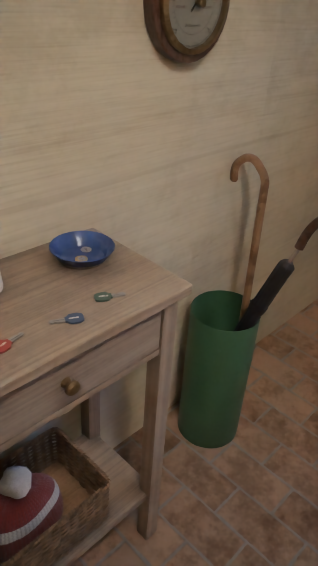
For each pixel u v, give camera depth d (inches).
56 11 31.36
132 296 33.08
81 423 51.77
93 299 32.44
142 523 49.73
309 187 69.38
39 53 31.72
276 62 51.03
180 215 50.06
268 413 66.74
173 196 47.94
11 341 28.08
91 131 37.38
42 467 47.67
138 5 35.69
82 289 33.33
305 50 54.03
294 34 51.27
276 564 49.55
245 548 50.70
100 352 31.48
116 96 37.72
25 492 38.45
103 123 37.90
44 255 36.78
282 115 56.21
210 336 51.84
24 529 39.05
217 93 46.25
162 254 50.63
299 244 46.63
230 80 46.84
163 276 35.55
